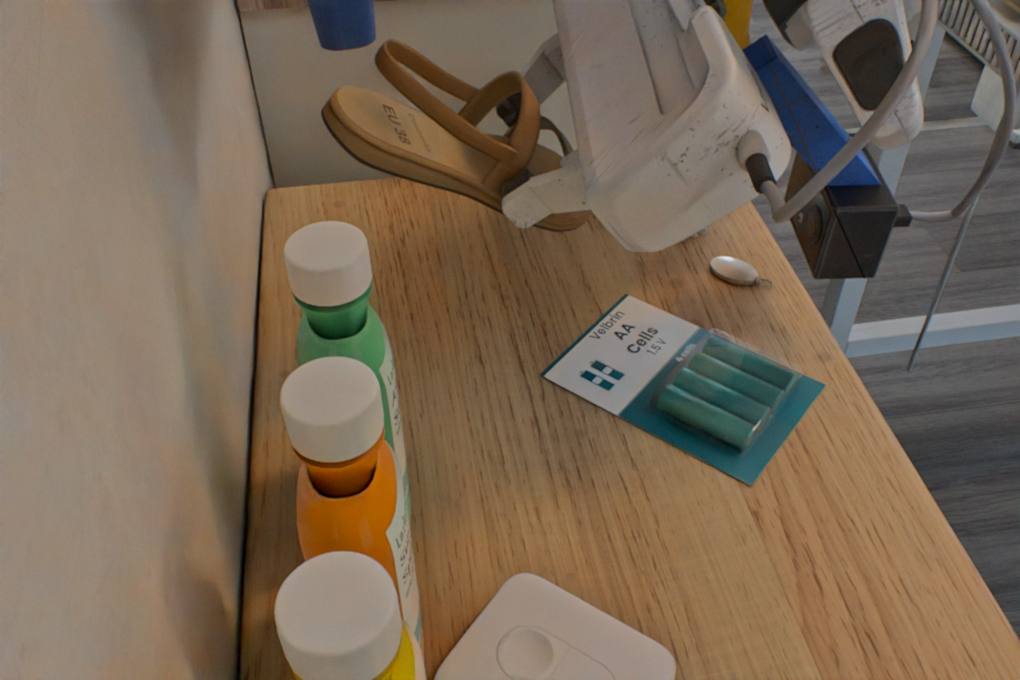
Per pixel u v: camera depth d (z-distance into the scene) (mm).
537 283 567
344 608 234
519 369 513
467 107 441
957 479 1546
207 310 420
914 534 431
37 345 220
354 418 282
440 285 566
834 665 384
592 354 519
